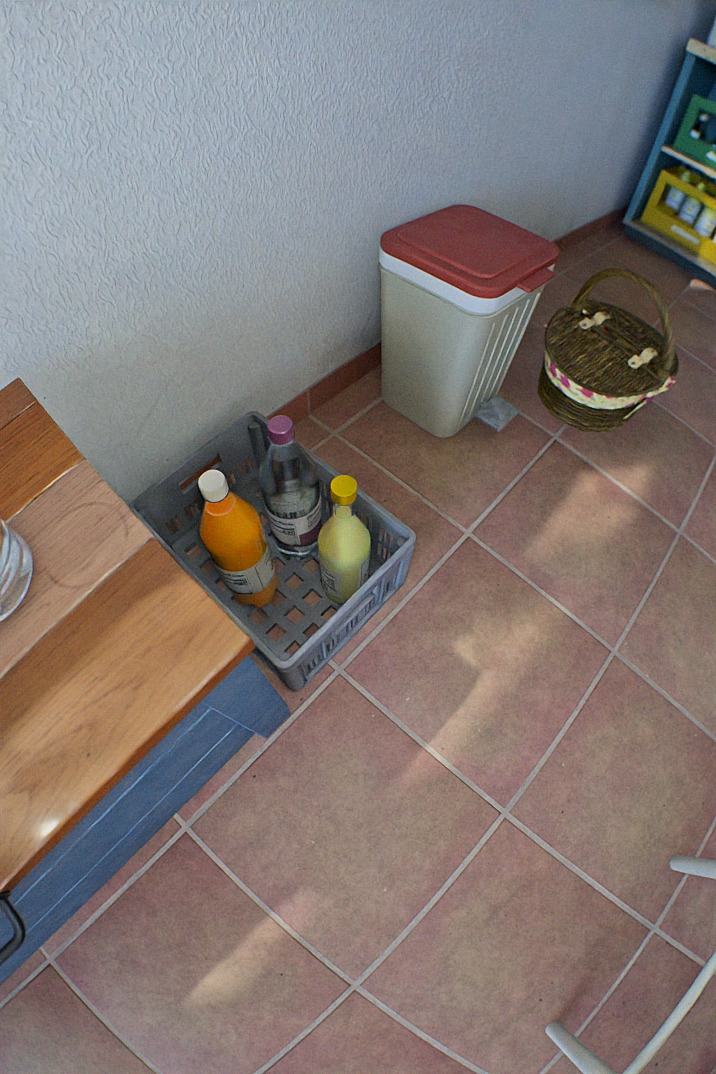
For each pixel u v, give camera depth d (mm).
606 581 881
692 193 1304
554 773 721
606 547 915
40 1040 446
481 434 1020
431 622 825
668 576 896
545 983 568
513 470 982
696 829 678
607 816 691
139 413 647
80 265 423
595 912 620
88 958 536
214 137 423
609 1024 529
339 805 685
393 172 673
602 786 713
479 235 708
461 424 993
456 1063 506
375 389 1061
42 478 372
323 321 835
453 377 831
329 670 777
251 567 661
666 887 635
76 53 237
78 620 319
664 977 562
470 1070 500
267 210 564
